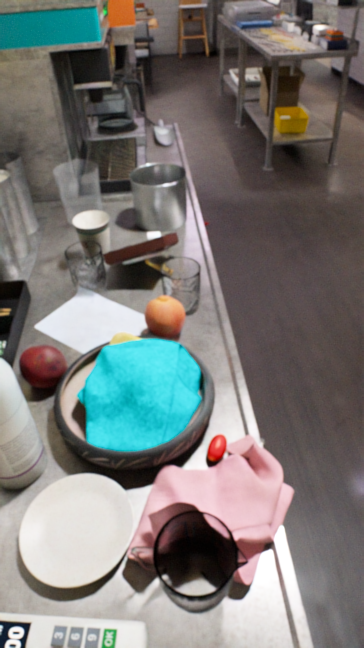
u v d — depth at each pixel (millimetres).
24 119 1157
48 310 949
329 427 1759
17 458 594
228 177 3634
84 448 629
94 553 556
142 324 899
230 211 3180
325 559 1383
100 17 1092
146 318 831
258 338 2168
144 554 520
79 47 1064
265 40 3629
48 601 522
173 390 670
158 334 833
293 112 3897
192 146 4223
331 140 3610
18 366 825
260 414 1825
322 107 5028
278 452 1686
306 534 1446
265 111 4110
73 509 602
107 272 1048
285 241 2838
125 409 665
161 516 530
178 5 7452
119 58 1522
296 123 3661
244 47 4125
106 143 1556
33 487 637
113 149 1503
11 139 1186
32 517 587
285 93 3963
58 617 472
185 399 695
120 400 669
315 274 2550
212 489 612
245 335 2189
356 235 2858
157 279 1017
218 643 483
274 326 2229
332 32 3153
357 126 4482
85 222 1058
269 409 1842
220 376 785
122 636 454
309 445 1702
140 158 1539
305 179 3544
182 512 528
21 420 576
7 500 623
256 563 540
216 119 4835
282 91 3951
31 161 1229
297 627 486
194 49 7904
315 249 2751
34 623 466
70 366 751
